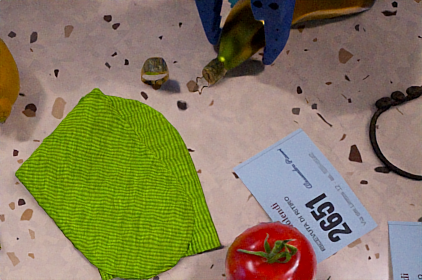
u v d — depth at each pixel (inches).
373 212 14.78
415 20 16.13
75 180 14.60
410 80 15.69
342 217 14.68
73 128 14.61
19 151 15.14
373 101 15.53
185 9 16.19
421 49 15.91
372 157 15.14
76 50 15.87
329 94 15.58
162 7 16.21
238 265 12.73
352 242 14.58
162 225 14.41
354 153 15.17
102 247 14.26
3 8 16.17
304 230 14.58
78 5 16.21
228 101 15.52
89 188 14.63
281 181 14.89
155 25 16.07
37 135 15.25
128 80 15.66
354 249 14.54
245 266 12.59
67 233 14.45
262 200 14.75
